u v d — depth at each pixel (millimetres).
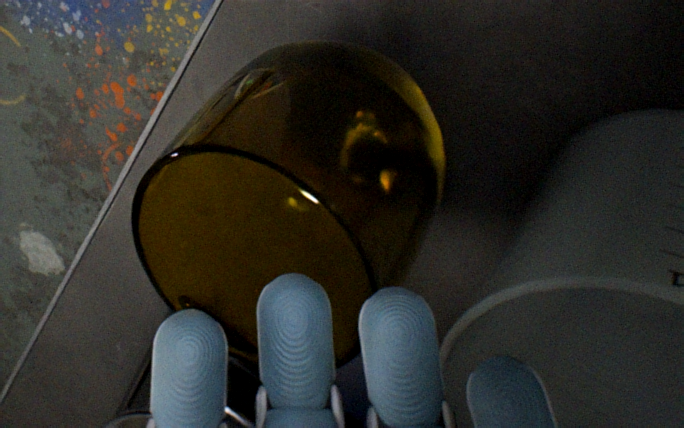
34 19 1698
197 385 174
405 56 318
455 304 350
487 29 300
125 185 410
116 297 443
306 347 177
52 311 477
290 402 177
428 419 167
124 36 1610
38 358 495
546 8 288
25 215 1939
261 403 181
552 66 294
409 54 317
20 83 1784
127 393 458
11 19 1726
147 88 1633
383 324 169
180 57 1569
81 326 466
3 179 1926
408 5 310
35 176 1873
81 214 1852
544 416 150
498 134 313
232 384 404
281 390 177
